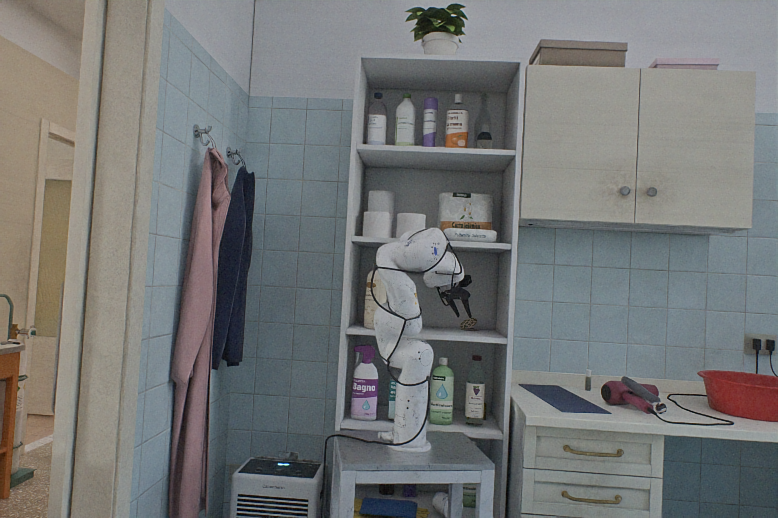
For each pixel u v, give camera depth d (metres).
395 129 2.112
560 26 2.241
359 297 2.225
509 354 1.873
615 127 1.939
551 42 2.012
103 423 1.421
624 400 1.823
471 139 2.221
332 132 2.278
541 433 1.672
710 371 1.986
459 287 2.029
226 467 2.253
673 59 2.009
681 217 1.913
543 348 2.192
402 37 2.280
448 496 1.771
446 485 2.176
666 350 2.162
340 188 2.267
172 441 1.728
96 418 1.423
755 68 2.187
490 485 1.477
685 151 1.921
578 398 1.916
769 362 2.137
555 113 1.954
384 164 2.176
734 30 2.197
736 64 2.192
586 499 1.615
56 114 3.673
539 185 1.948
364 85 2.087
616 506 1.657
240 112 2.213
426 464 1.453
